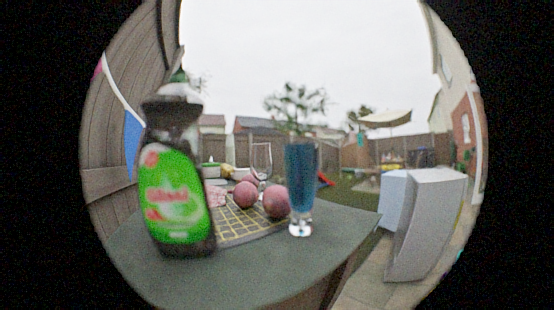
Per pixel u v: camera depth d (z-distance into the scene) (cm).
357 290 40.5
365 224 18.4
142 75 22.1
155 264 5.1
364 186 318.3
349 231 17.6
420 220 34.5
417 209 37.8
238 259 12.4
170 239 8.9
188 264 8.6
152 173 9.2
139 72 19.0
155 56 26.0
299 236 18.6
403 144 493.7
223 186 54.8
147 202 8.1
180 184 11.3
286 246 16.0
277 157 488.9
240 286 7.6
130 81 15.4
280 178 490.9
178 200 10.9
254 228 21.1
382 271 48.4
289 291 7.4
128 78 13.5
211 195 35.0
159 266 5.3
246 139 428.2
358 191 274.0
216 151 374.3
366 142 666.9
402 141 498.5
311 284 8.2
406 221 49.5
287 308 11.9
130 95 18.2
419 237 31.1
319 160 613.7
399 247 43.6
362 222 19.4
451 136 213.7
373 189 276.4
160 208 9.2
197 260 10.0
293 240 17.5
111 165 11.0
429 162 322.6
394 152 544.1
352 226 19.0
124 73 10.0
